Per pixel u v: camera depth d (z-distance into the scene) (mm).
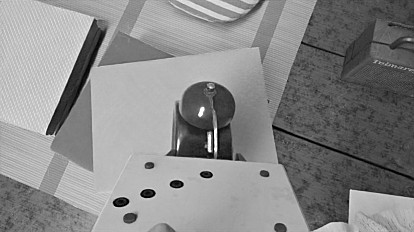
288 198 179
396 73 566
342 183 623
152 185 180
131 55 590
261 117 508
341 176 626
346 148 637
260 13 706
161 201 167
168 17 713
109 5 726
